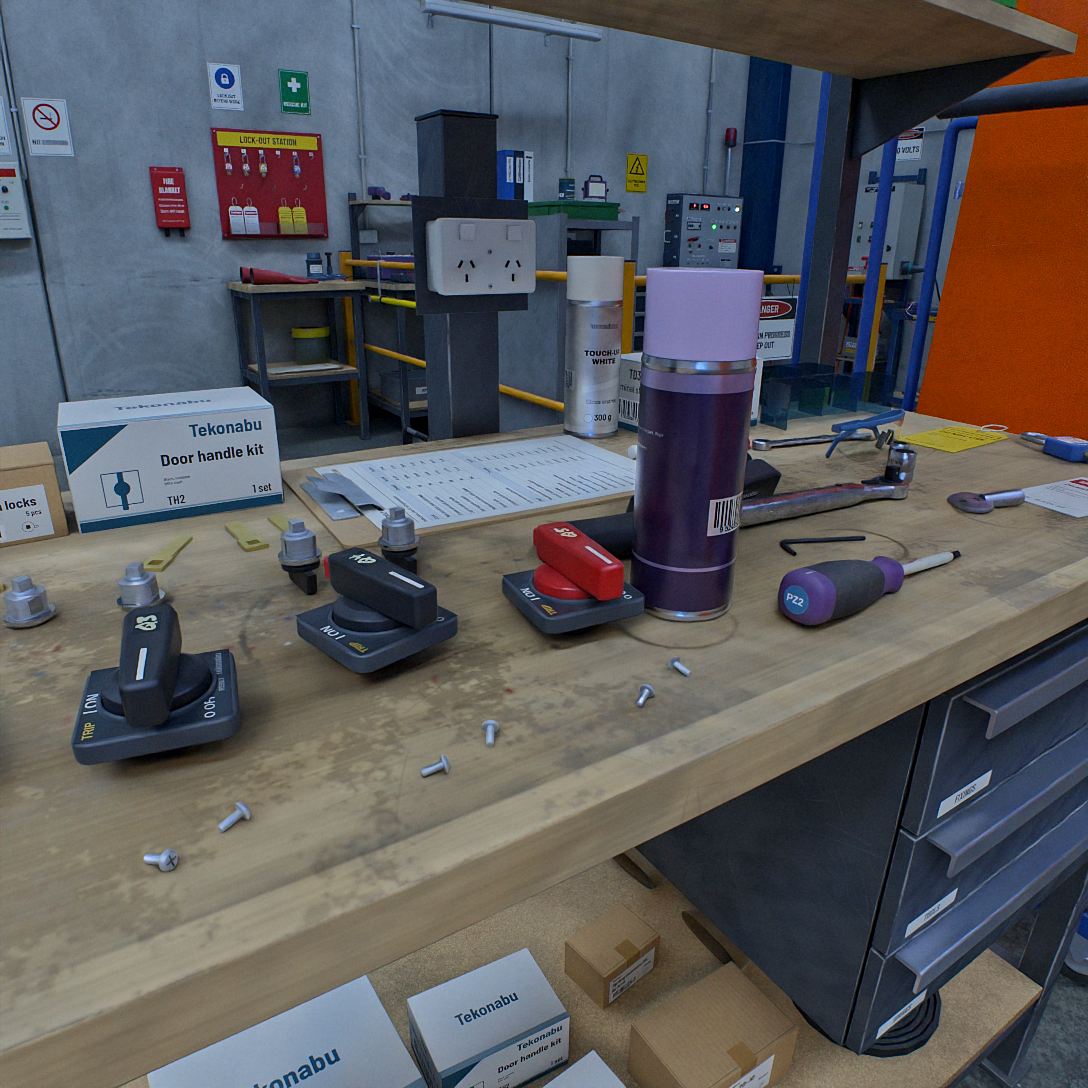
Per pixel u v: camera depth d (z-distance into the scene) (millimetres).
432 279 813
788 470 787
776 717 375
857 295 5778
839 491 662
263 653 427
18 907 259
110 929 252
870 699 412
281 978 256
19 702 377
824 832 668
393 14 4444
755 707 383
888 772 599
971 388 1425
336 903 265
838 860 660
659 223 5925
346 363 4966
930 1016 949
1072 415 1283
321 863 283
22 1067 215
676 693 394
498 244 814
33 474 566
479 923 1105
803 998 730
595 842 323
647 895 1157
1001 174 1332
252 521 628
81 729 314
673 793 342
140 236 4124
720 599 470
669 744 354
